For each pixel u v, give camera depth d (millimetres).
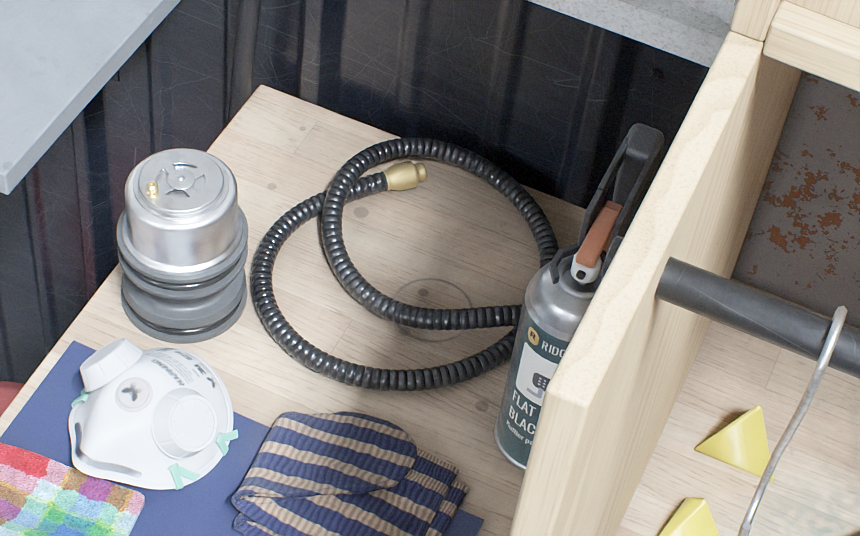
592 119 1196
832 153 1105
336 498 1045
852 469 1124
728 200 812
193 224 1063
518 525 578
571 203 1266
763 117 833
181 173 1081
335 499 1044
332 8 1240
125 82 1420
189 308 1129
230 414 1083
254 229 1216
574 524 664
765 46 638
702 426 1137
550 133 1251
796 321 576
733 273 1225
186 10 1324
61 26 1195
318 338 1155
